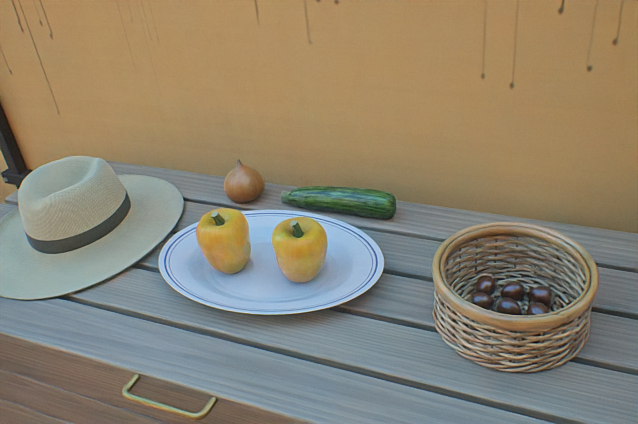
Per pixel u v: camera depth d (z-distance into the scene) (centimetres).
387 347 82.6
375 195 105.2
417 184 115.9
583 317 75.5
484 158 107.6
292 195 111.3
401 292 91.3
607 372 75.7
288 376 80.2
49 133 148.6
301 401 76.7
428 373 78.3
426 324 85.7
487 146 106.2
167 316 92.0
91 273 101.9
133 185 125.0
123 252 105.7
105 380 93.5
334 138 117.5
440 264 82.1
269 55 113.3
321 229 91.4
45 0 126.8
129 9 119.9
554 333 74.0
